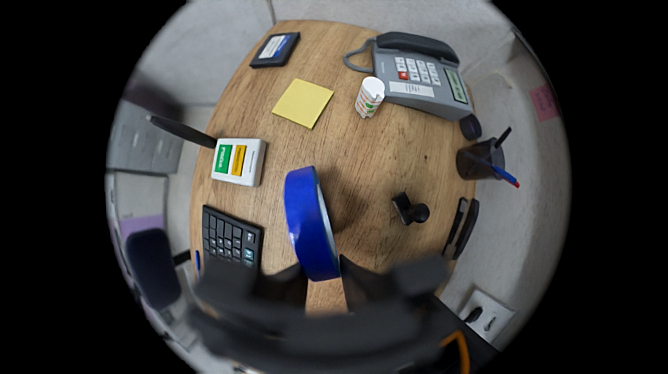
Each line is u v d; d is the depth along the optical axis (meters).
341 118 0.218
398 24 0.191
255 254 0.189
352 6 0.168
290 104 0.204
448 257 0.205
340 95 0.219
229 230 0.182
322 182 0.213
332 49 0.221
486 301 0.097
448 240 0.222
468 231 0.188
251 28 0.227
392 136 0.223
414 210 0.164
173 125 0.093
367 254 0.215
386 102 0.225
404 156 0.224
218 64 0.379
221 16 0.118
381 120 0.223
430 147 0.229
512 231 0.113
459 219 0.225
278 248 0.205
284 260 0.205
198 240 0.190
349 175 0.216
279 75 0.212
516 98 0.095
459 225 0.214
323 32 0.222
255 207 0.204
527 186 0.094
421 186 0.225
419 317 0.098
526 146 0.095
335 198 0.214
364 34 0.229
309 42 0.218
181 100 0.691
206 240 0.177
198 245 0.189
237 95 0.205
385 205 0.219
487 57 0.118
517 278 0.060
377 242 0.217
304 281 0.096
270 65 0.204
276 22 0.224
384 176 0.220
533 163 0.079
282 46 0.197
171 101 0.656
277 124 0.210
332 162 0.215
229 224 0.183
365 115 0.209
